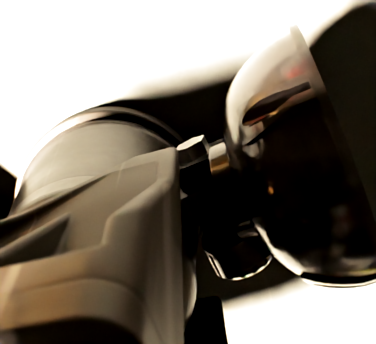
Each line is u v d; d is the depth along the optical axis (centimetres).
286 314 22.0
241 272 14.2
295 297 21.8
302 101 9.5
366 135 20.0
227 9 18.3
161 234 6.2
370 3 18.6
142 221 5.3
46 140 17.5
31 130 19.1
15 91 18.6
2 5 17.7
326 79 19.3
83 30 18.2
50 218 9.7
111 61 18.6
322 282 11.1
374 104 19.7
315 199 9.5
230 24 18.5
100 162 13.1
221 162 12.5
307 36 18.8
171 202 8.1
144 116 17.7
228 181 12.2
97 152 13.8
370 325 22.5
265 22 18.6
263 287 21.5
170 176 9.6
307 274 11.3
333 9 18.6
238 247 13.5
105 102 19.0
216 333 13.0
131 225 5.1
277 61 10.5
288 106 9.7
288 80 9.9
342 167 9.2
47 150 15.8
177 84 19.0
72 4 17.9
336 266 10.3
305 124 9.5
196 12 18.3
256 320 22.0
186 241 12.0
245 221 12.3
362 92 19.5
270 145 10.0
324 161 9.3
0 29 18.0
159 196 6.9
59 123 17.4
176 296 6.1
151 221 5.7
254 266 14.2
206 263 21.0
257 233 11.6
